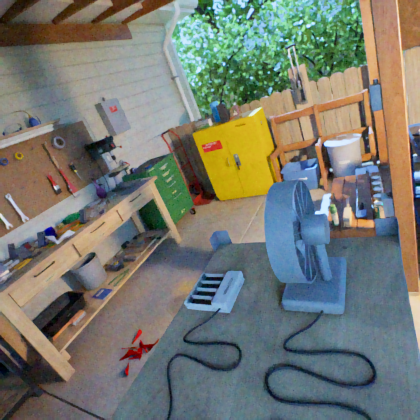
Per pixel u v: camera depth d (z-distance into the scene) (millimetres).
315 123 3461
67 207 2909
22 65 2665
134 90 3940
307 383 352
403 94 1205
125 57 3853
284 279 407
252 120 3255
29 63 2724
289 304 451
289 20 4745
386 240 526
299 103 3337
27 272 1906
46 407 1946
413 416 285
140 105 4024
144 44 4242
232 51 5156
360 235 1800
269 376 378
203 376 413
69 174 2902
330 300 423
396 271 455
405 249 1568
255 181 3666
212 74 5612
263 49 5132
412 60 2804
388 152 1348
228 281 547
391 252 495
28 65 2713
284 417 328
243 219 3401
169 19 4613
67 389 2024
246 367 401
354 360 356
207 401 377
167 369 442
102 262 3189
